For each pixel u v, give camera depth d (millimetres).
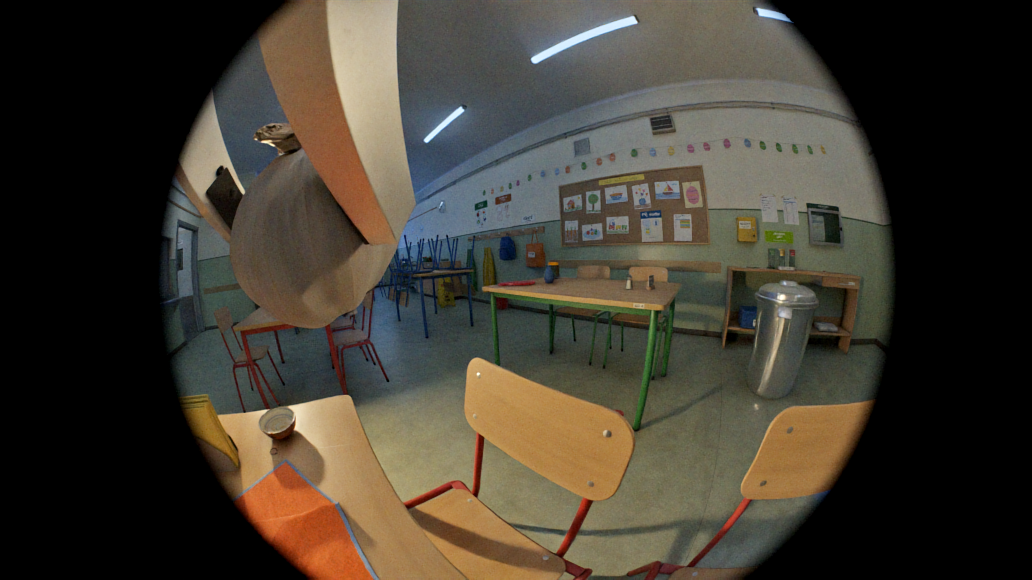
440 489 397
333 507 106
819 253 1027
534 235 3662
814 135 703
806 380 726
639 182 2467
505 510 588
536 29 1318
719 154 1742
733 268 1615
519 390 343
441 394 1446
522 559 211
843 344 638
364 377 1535
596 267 2191
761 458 129
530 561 206
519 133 3621
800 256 1234
